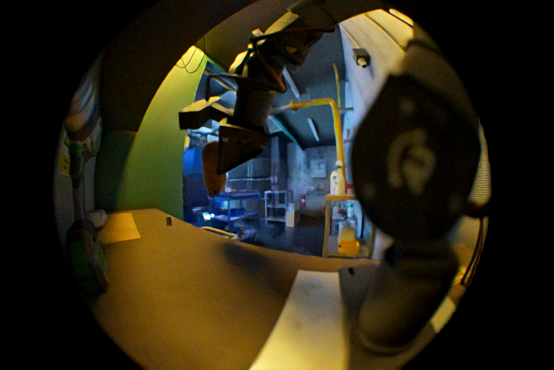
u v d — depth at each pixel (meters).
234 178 4.448
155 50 0.103
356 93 0.909
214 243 0.252
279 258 0.202
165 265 0.137
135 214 0.393
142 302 0.054
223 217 1.913
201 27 0.102
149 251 0.159
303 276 0.133
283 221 3.678
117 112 0.227
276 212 4.002
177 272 0.130
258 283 0.136
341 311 0.070
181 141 0.782
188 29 0.093
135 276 0.084
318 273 0.135
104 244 0.100
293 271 0.162
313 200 4.254
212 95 1.818
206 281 0.128
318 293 0.100
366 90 0.629
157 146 0.618
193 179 2.133
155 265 0.127
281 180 4.153
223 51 0.802
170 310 0.064
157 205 0.635
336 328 0.053
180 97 0.698
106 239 0.116
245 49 0.824
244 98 0.149
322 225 3.094
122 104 0.209
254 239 2.204
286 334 0.056
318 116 2.253
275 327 0.064
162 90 0.546
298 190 4.494
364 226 1.100
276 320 0.079
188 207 1.991
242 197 1.915
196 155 2.069
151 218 0.380
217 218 1.743
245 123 0.175
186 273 0.134
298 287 0.114
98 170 0.258
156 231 0.263
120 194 0.404
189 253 0.192
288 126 2.790
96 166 0.242
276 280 0.143
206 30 0.115
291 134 3.073
